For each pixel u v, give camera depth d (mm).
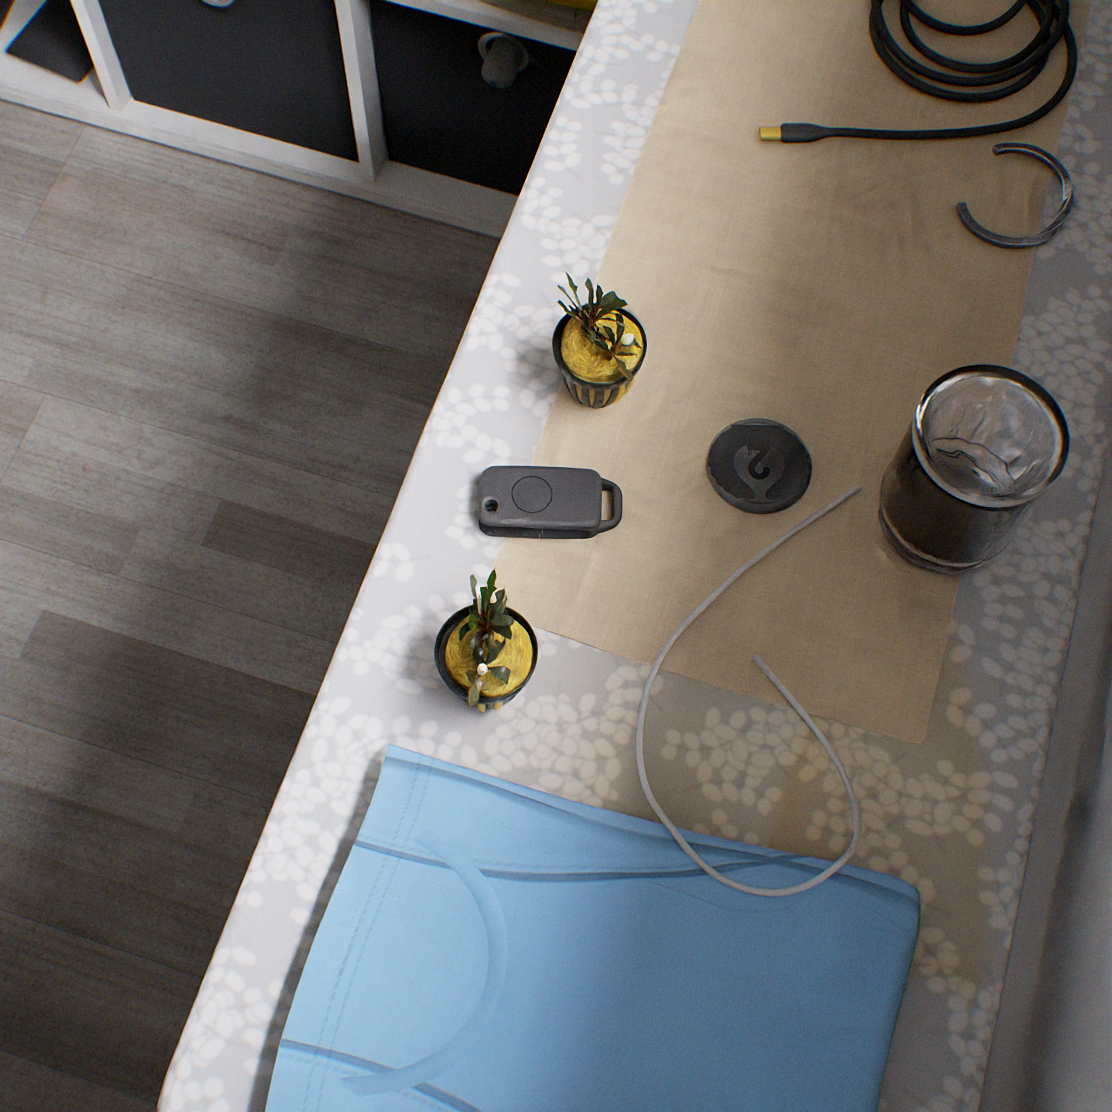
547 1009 684
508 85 1714
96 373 1870
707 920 701
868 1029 685
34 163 1995
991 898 736
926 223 896
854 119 926
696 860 709
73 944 1593
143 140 2015
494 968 690
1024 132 925
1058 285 881
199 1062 696
